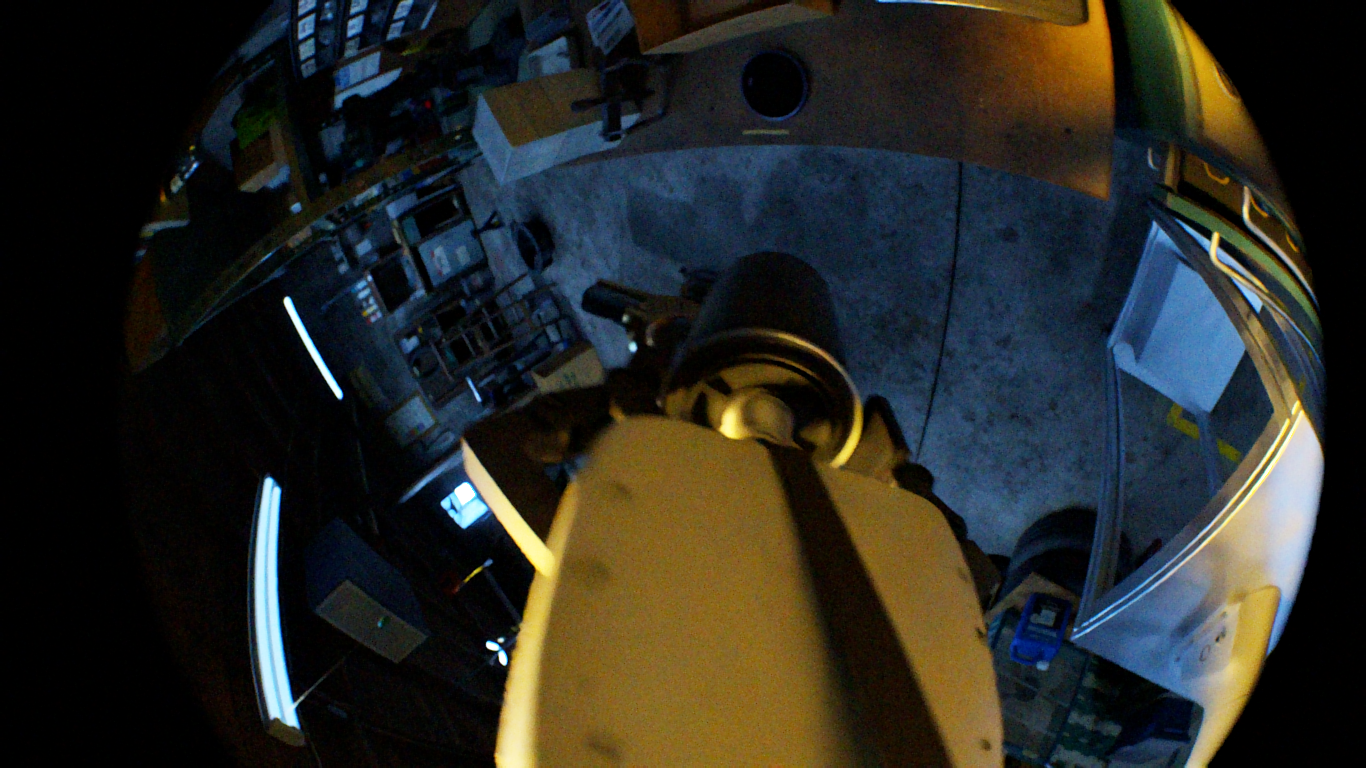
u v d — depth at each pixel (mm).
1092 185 237
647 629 53
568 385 3330
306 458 2081
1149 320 616
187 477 514
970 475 1573
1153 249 546
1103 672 1061
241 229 676
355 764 610
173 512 391
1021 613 1223
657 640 52
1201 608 186
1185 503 789
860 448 160
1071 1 113
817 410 159
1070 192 736
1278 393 97
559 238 2756
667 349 135
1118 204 639
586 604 54
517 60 681
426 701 1551
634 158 1795
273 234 381
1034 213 857
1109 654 328
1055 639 929
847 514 88
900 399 1637
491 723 2030
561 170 2239
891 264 1316
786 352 146
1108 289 795
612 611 54
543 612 53
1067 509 1261
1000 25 195
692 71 450
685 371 155
